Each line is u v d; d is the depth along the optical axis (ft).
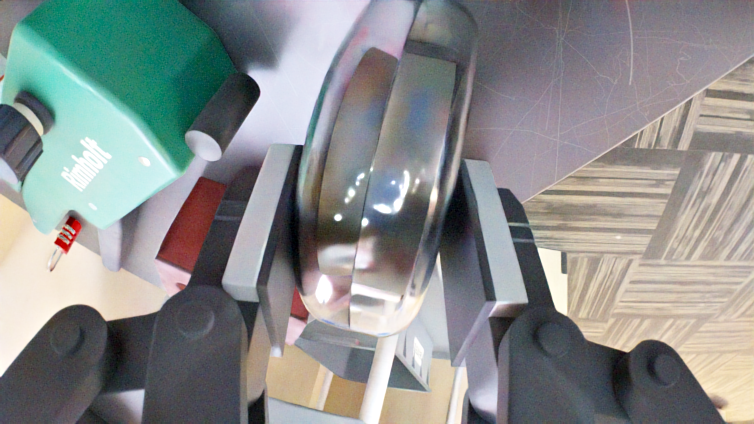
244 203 0.229
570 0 0.277
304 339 2.893
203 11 0.358
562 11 0.287
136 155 0.333
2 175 0.286
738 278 4.391
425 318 3.309
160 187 0.375
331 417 1.478
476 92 0.381
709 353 6.668
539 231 4.672
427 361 3.507
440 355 3.985
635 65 0.304
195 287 0.164
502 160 0.448
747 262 4.066
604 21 0.282
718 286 4.670
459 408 3.985
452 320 0.239
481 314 0.189
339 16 0.342
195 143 0.348
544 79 0.348
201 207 0.582
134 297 2.145
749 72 2.245
